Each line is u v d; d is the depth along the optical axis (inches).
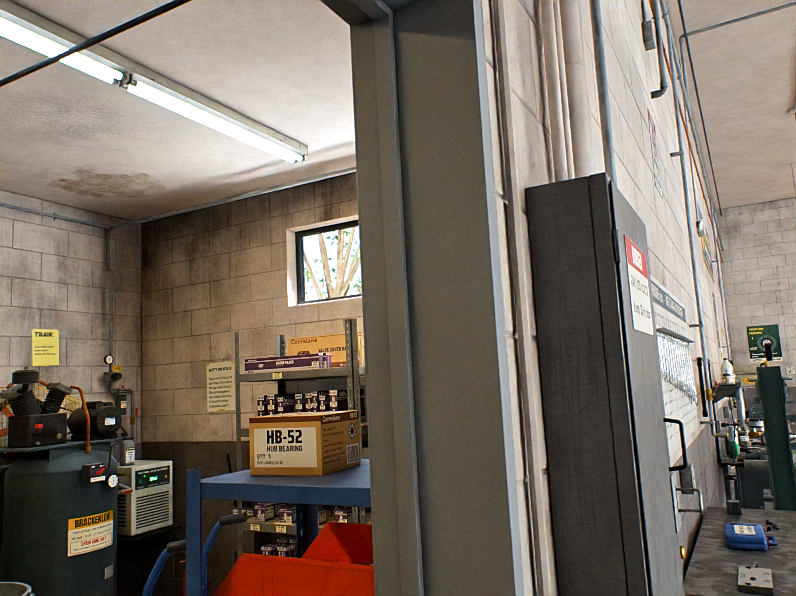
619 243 37.13
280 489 42.72
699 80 244.53
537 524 33.61
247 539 167.12
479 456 32.71
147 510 177.65
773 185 391.50
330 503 40.71
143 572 193.80
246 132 132.18
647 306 45.16
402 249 35.57
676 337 96.57
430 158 35.65
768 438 137.06
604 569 35.83
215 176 167.52
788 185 393.28
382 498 35.21
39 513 142.18
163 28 99.44
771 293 423.35
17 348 168.95
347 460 49.88
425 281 35.11
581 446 37.02
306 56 109.75
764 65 235.45
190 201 187.92
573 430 37.32
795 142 318.29
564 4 46.20
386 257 35.92
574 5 46.41
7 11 90.36
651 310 47.41
